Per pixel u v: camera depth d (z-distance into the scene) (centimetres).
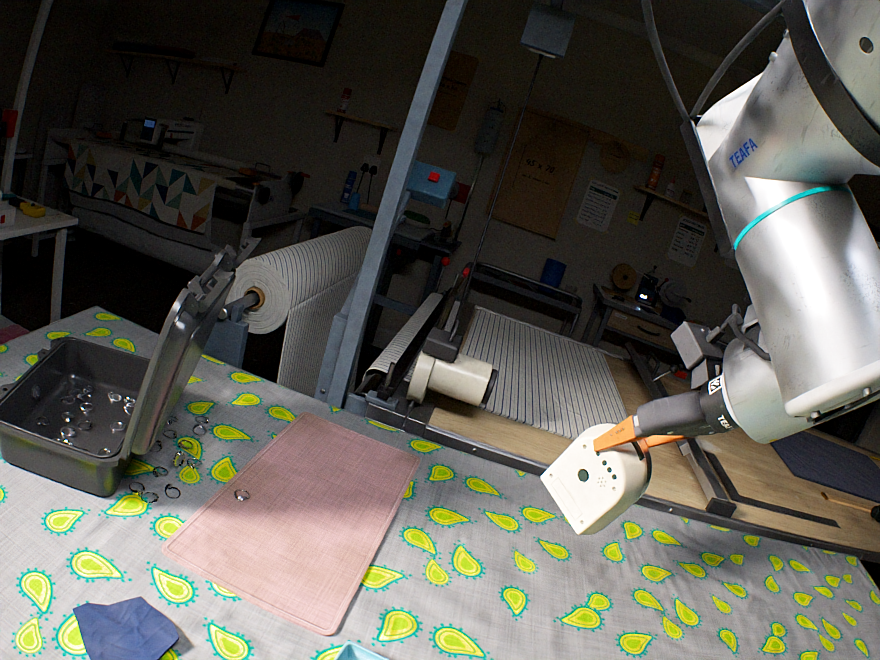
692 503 100.3
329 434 85.1
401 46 319.3
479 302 356.1
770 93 23.7
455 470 87.5
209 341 105.1
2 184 172.0
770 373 35.7
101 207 301.1
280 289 114.3
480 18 307.0
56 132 289.1
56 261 174.5
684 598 68.2
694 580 73.1
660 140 310.4
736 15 210.3
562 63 307.5
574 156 316.0
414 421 100.4
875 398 30.1
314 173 350.0
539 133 315.6
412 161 89.5
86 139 291.1
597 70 305.1
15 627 31.5
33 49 155.1
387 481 78.1
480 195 338.0
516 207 329.9
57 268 175.2
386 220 91.7
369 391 102.9
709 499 100.0
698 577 74.0
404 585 59.1
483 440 102.5
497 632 55.4
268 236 366.4
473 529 73.6
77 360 71.1
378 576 59.3
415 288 360.2
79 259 340.5
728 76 290.1
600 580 69.1
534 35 125.1
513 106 319.9
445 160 335.4
